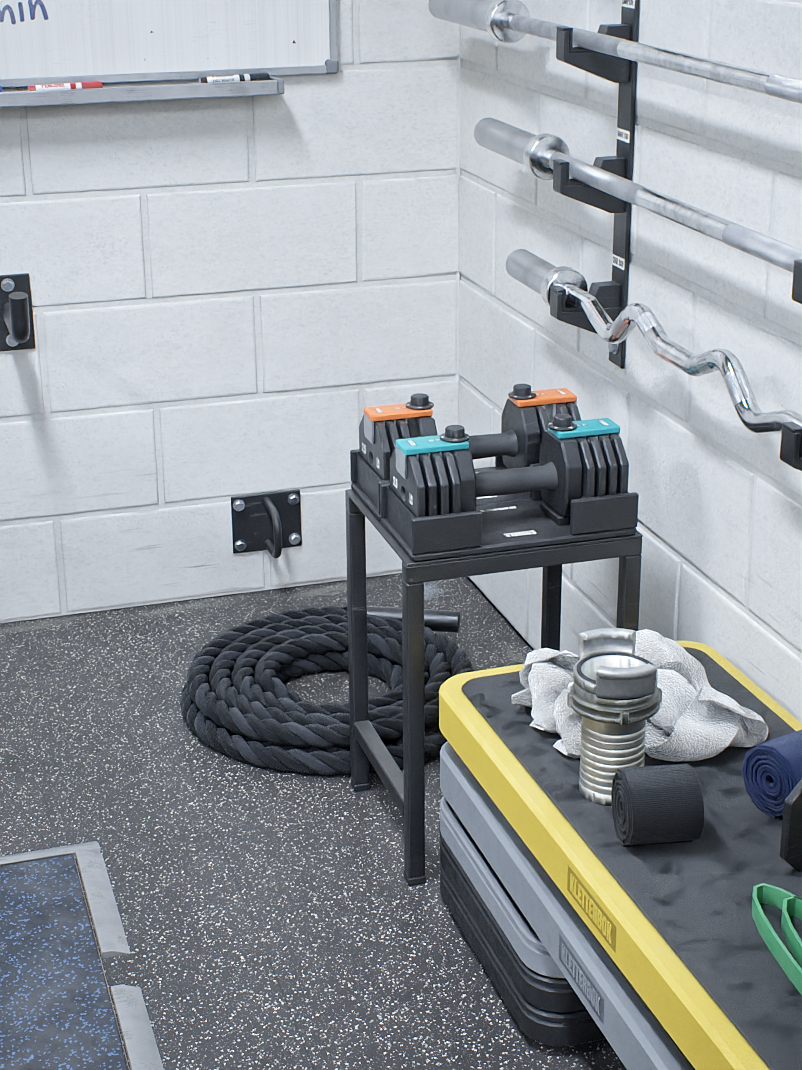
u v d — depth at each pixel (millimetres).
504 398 3267
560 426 2427
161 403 3355
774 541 2326
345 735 2843
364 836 2666
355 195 3323
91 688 3143
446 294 3446
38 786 2815
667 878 1910
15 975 2325
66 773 2854
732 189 2326
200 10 3104
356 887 2535
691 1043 1712
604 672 1969
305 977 2334
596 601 2946
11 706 3079
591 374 2858
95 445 3340
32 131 3108
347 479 3521
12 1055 2171
